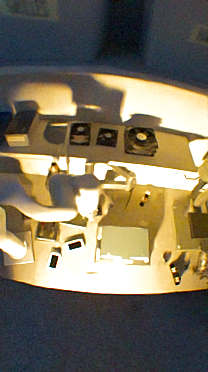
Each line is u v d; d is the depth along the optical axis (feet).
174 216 3.450
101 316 4.759
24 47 0.967
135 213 3.502
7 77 1.797
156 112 2.288
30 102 2.175
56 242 3.008
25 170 3.595
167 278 2.890
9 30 0.874
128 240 2.903
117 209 3.504
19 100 2.128
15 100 2.121
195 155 2.962
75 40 0.932
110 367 3.918
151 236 3.287
